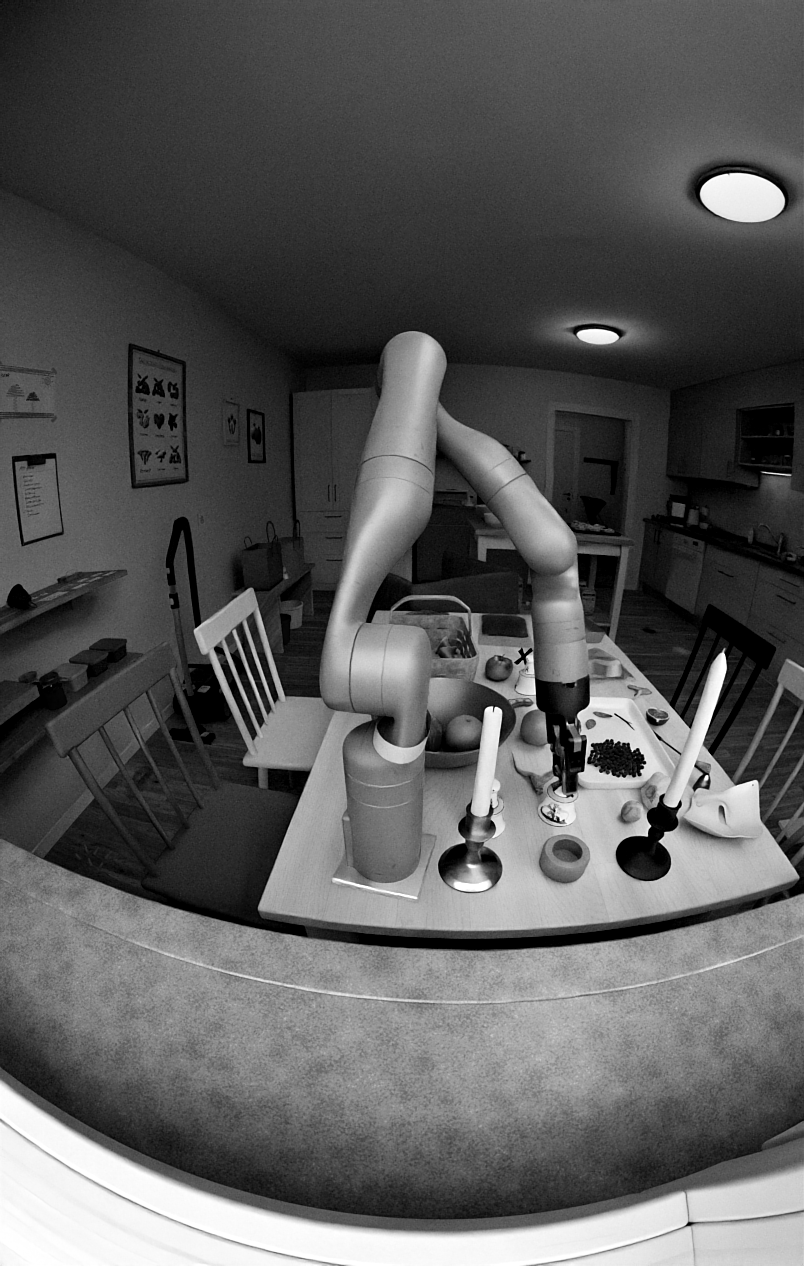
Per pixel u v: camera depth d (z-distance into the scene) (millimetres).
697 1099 122
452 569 2611
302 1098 161
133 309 1437
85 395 1316
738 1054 140
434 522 4327
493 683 1034
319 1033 208
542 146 751
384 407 464
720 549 3041
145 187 818
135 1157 71
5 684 1033
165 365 1816
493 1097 162
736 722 2041
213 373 2337
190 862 815
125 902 287
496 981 247
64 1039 154
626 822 581
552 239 1403
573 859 514
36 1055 131
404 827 463
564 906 455
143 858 737
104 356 1358
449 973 256
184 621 2368
